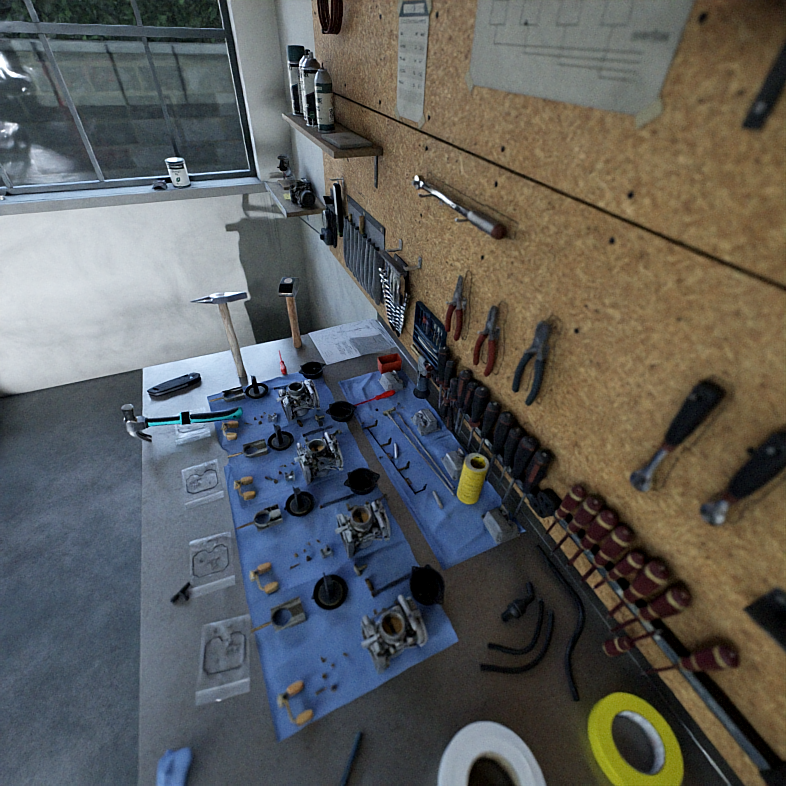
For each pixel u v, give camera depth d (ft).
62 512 6.518
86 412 8.139
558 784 2.171
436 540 3.151
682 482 1.932
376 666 2.510
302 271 9.257
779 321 1.443
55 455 7.340
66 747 4.468
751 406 1.589
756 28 1.316
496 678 2.507
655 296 1.826
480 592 2.879
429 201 3.388
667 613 2.059
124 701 4.767
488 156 2.598
